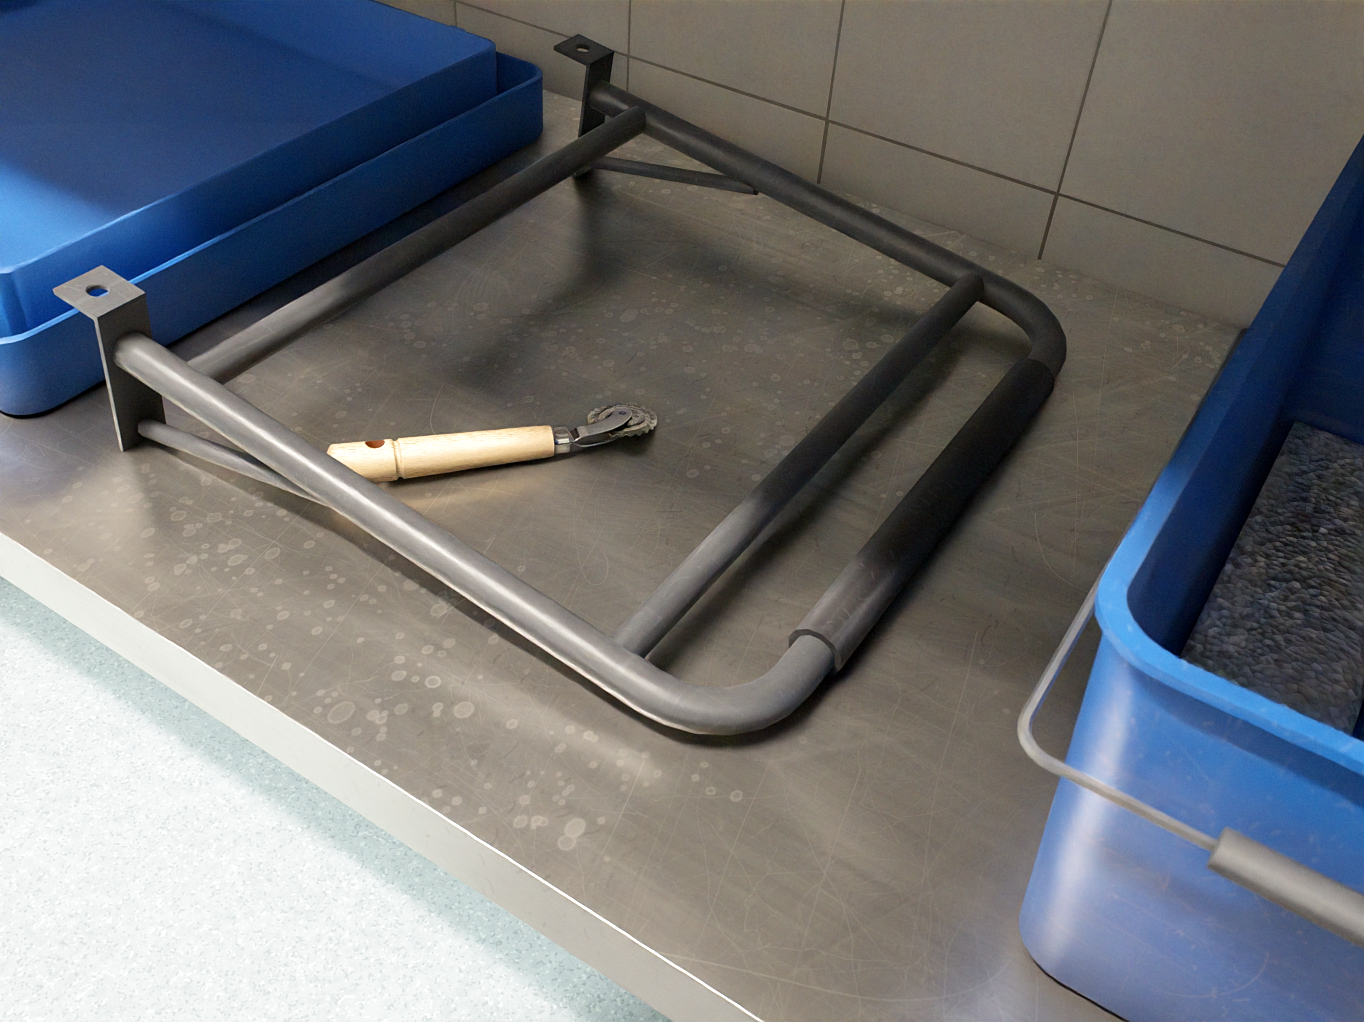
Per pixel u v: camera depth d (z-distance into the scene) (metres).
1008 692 0.571
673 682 0.529
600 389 0.725
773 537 0.639
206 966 0.707
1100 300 0.827
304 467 0.581
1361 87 0.739
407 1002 0.697
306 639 0.572
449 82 0.878
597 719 0.547
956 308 0.757
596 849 0.499
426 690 0.554
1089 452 0.706
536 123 0.940
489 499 0.649
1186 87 0.793
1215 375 0.491
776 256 0.846
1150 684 0.354
